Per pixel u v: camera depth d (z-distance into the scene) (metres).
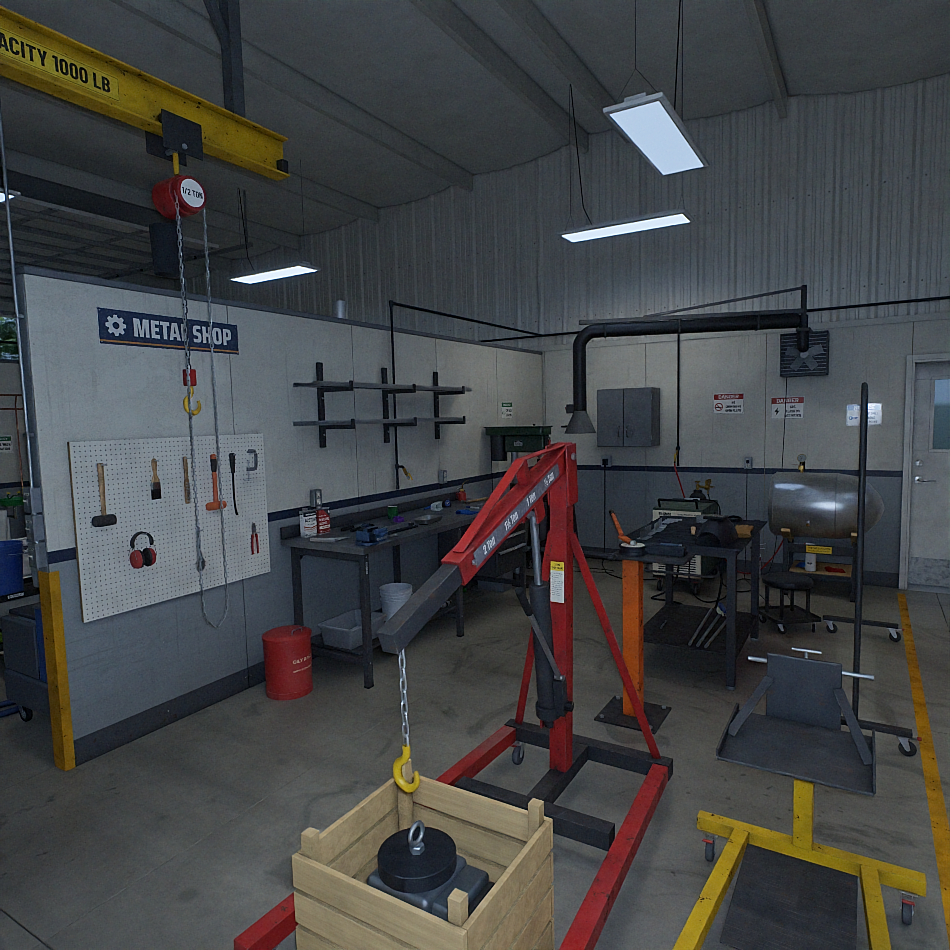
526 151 7.308
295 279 9.672
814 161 6.095
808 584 4.865
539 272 7.613
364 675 4.099
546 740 3.068
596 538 7.559
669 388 6.972
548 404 7.720
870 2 4.556
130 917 2.244
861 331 6.020
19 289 3.014
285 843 2.616
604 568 7.024
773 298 6.384
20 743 3.499
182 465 3.672
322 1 4.595
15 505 6.859
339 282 9.236
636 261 7.043
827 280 6.133
